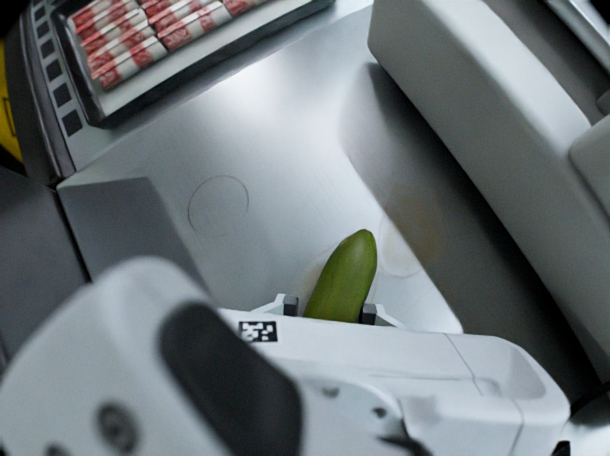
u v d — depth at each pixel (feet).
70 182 0.855
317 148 0.841
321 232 0.799
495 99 0.545
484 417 0.318
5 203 0.634
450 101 0.659
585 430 0.679
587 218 0.493
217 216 0.817
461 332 0.740
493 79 0.530
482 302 0.751
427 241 0.782
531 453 0.325
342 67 0.884
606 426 0.675
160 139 0.866
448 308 0.752
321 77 0.881
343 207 0.808
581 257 0.548
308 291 0.773
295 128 0.854
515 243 0.774
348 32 0.907
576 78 0.514
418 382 0.424
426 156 0.825
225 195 0.827
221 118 0.869
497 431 0.319
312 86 0.876
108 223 0.827
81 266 0.805
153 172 0.848
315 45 0.902
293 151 0.842
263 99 0.875
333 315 0.640
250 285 0.781
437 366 0.448
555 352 0.720
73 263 0.778
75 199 0.845
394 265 0.776
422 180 0.813
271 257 0.792
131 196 0.838
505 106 0.534
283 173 0.832
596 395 0.603
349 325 0.543
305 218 0.807
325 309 0.643
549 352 0.721
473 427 0.320
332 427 0.196
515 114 0.526
